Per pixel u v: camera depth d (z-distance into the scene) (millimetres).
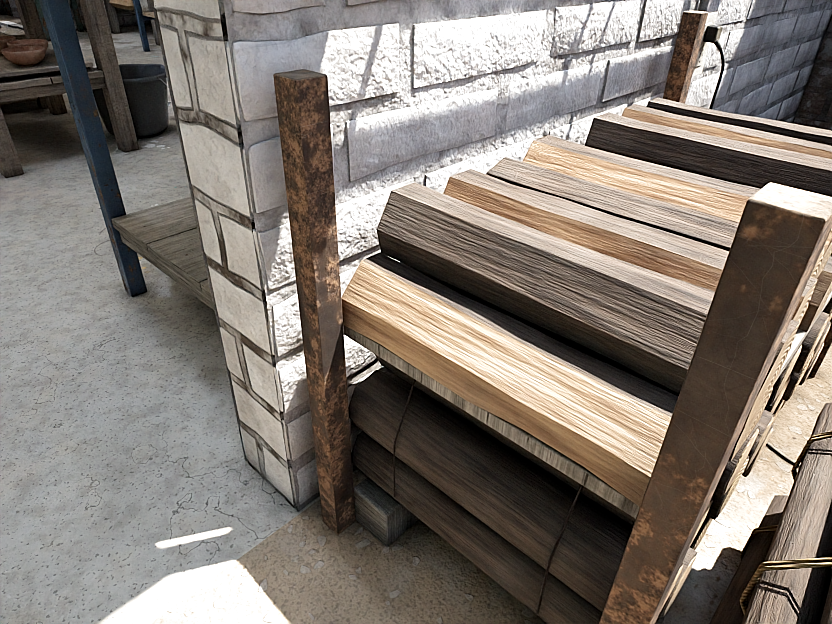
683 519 382
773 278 286
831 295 758
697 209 674
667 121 941
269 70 545
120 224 1220
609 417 471
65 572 769
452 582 769
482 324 556
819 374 1159
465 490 635
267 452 850
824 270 657
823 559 454
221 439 978
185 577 767
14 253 1523
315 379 681
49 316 1278
